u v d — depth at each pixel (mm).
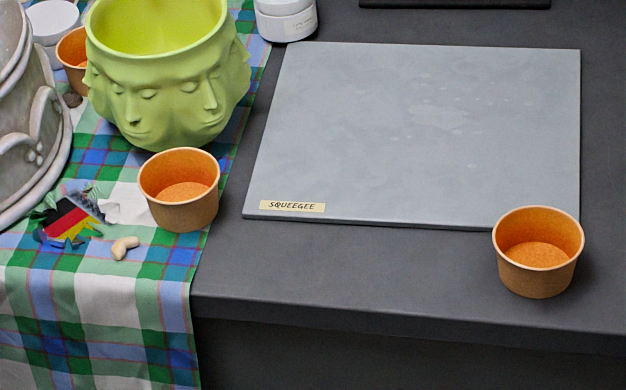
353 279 1077
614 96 1217
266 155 1187
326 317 1068
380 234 1112
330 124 1211
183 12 1223
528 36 1295
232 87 1182
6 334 1165
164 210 1110
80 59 1313
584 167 1150
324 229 1122
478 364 1108
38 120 1148
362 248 1102
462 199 1123
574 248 1051
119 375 1166
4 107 1109
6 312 1141
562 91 1217
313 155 1182
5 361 1198
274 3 1282
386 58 1276
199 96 1141
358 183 1149
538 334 1030
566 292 1046
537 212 1062
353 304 1057
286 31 1298
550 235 1073
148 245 1125
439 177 1146
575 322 1023
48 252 1128
